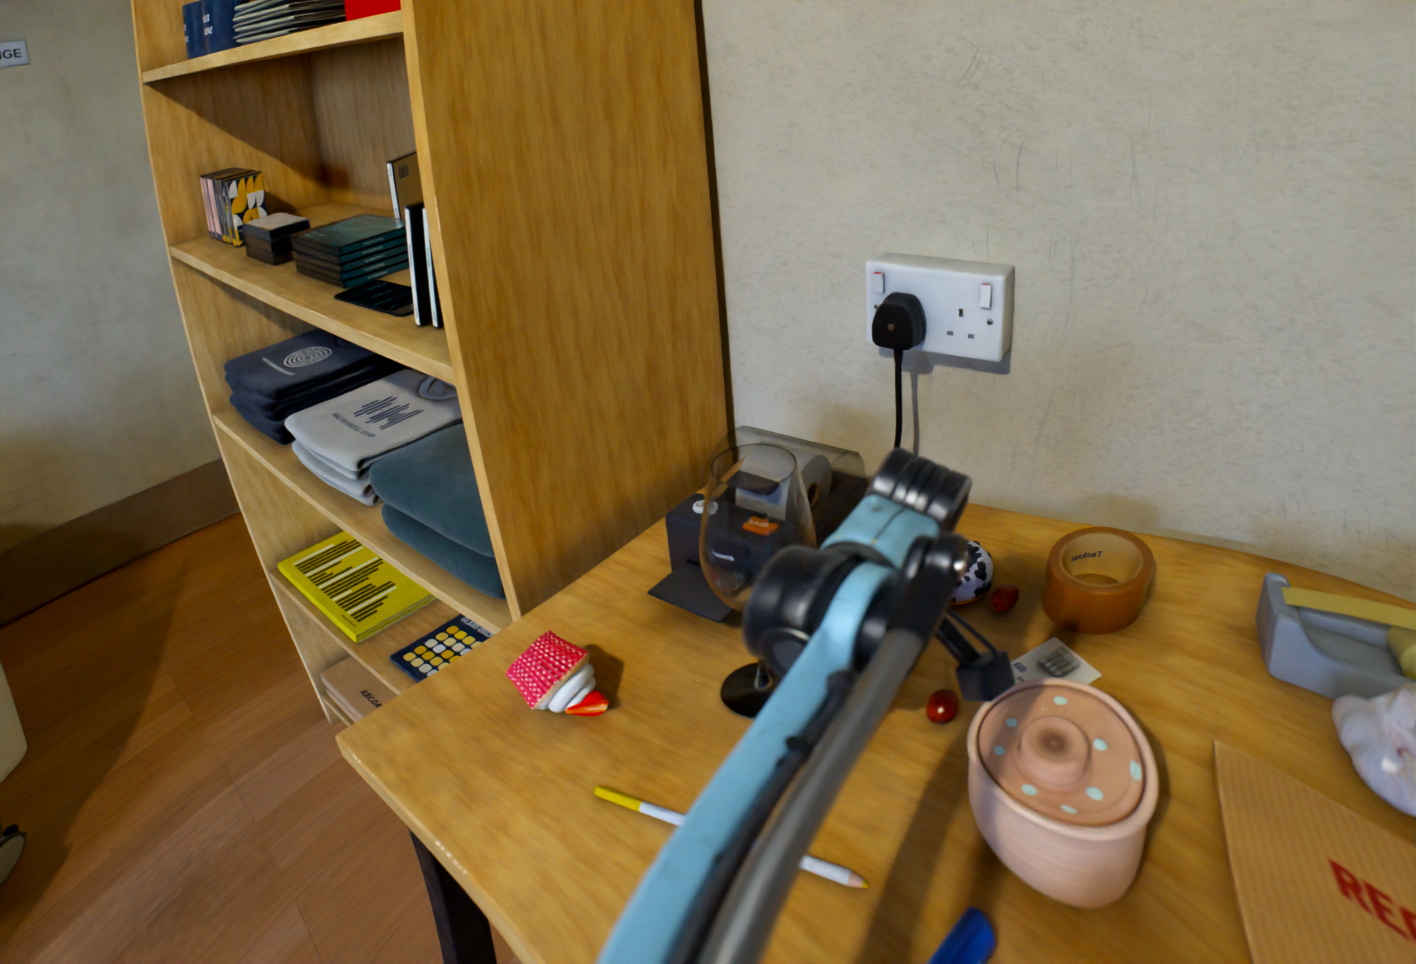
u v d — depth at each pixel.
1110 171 0.672
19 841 1.246
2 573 1.768
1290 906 0.366
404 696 0.575
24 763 1.418
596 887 0.405
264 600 1.901
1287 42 0.542
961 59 0.742
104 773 1.369
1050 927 0.366
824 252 0.883
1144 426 0.688
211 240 1.244
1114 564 0.625
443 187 0.650
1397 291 0.522
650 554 0.785
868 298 0.813
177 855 1.210
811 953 0.363
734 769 0.240
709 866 0.215
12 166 1.758
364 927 1.078
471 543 0.805
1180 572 0.608
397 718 0.549
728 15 0.892
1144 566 0.571
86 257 1.936
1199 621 0.547
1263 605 0.513
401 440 1.059
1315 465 0.582
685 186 0.897
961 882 0.388
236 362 1.287
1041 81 0.697
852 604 0.295
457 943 0.570
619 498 0.842
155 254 2.121
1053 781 0.371
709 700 0.571
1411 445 0.536
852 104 0.825
